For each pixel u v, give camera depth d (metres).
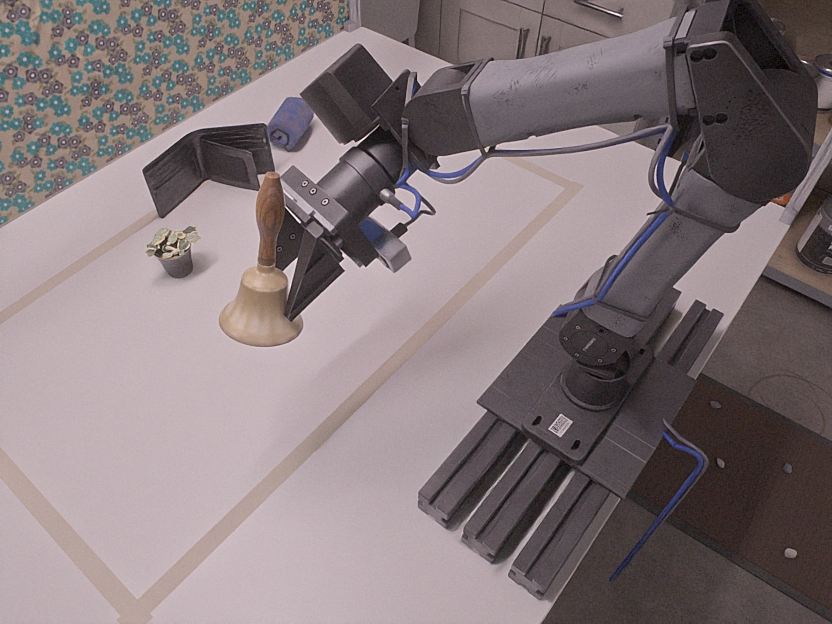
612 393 0.708
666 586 1.505
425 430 0.773
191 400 0.795
